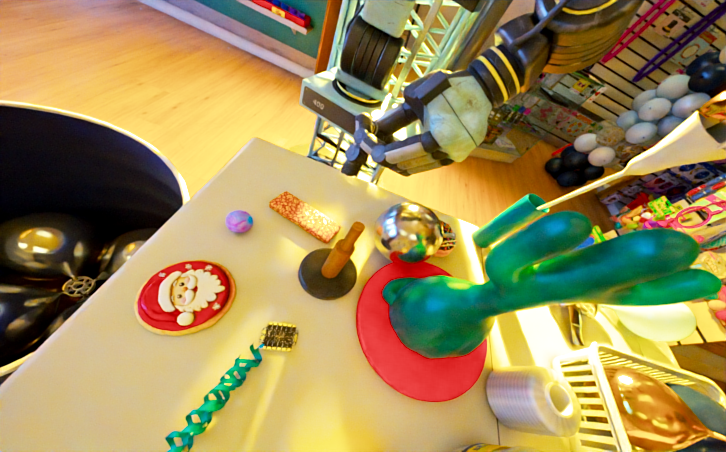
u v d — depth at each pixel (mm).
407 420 315
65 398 227
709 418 359
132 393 244
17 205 647
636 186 2662
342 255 306
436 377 345
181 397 254
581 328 502
